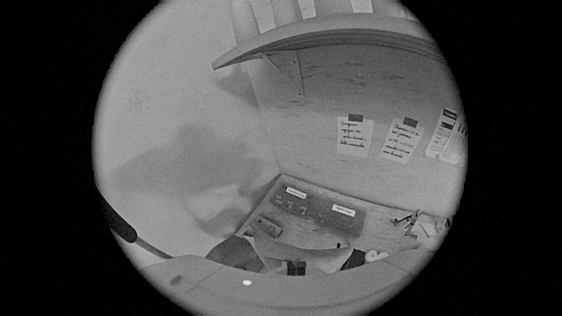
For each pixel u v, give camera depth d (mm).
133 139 135
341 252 139
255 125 451
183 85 210
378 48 138
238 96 356
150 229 159
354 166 363
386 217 311
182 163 251
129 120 120
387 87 176
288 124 419
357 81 212
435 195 178
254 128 450
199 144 286
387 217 309
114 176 92
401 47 85
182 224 252
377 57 152
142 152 158
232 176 406
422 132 162
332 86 255
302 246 336
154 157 185
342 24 65
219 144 340
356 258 245
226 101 326
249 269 276
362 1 83
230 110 346
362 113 251
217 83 284
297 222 413
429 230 161
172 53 155
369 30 57
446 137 110
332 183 484
